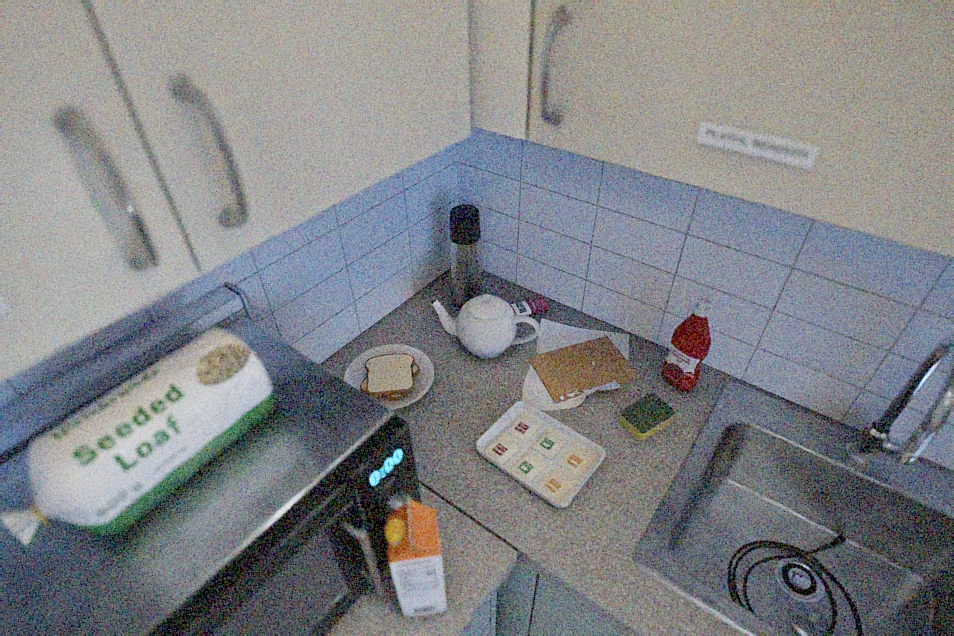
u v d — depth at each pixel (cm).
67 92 39.0
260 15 48.1
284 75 52.4
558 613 102.5
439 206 134.8
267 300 102.8
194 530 60.8
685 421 107.5
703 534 106.9
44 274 42.5
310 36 52.9
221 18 45.5
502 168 125.2
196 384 62.3
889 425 92.7
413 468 78.4
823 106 53.5
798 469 104.6
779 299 100.6
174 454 60.8
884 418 92.5
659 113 64.2
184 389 61.6
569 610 98.6
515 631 123.6
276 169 56.0
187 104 46.2
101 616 53.7
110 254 46.0
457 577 84.8
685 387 112.3
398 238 127.0
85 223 43.5
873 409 100.5
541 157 116.8
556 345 125.3
